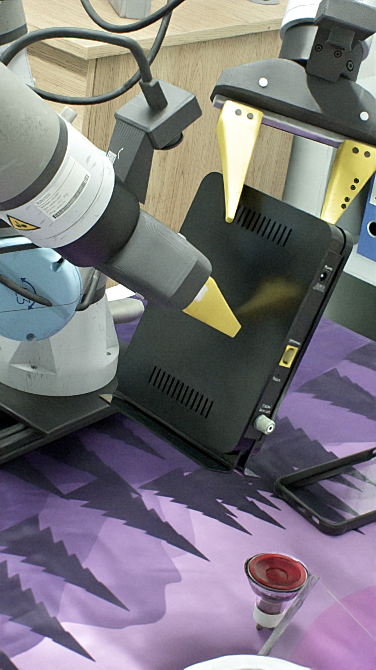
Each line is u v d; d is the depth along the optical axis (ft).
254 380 2.876
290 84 2.972
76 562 3.530
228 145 2.949
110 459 3.983
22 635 3.252
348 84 2.997
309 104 2.969
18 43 2.426
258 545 3.706
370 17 2.796
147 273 2.483
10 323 3.578
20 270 3.506
